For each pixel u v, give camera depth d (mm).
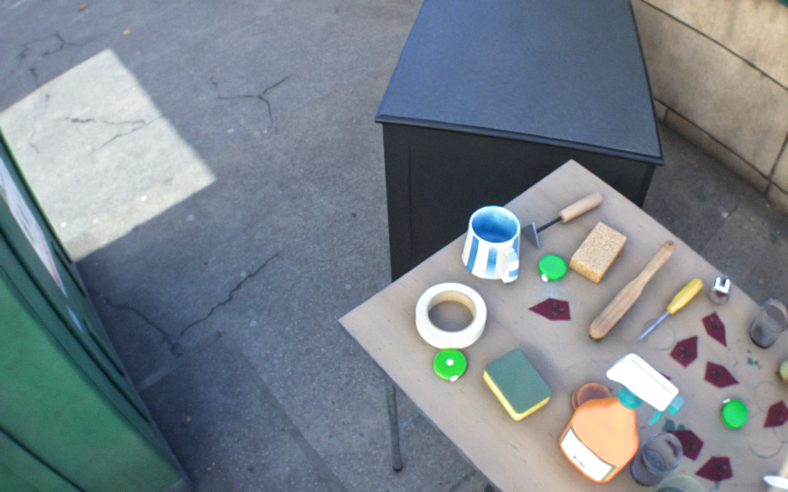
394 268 1747
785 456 762
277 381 1746
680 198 2176
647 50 2344
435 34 1536
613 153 1232
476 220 1027
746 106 2055
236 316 1898
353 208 2182
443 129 1295
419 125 1302
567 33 1544
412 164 1425
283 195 2238
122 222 2185
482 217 1032
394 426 1305
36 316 848
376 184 2257
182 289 1971
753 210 2129
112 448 1161
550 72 1415
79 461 1105
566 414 858
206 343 1833
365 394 1715
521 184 1393
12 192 1235
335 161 2347
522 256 1053
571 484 785
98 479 1188
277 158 2372
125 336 1851
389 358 934
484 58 1455
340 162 2342
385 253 2046
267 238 2105
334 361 1787
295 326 1870
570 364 912
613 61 1455
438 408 876
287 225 2141
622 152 1228
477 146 1330
